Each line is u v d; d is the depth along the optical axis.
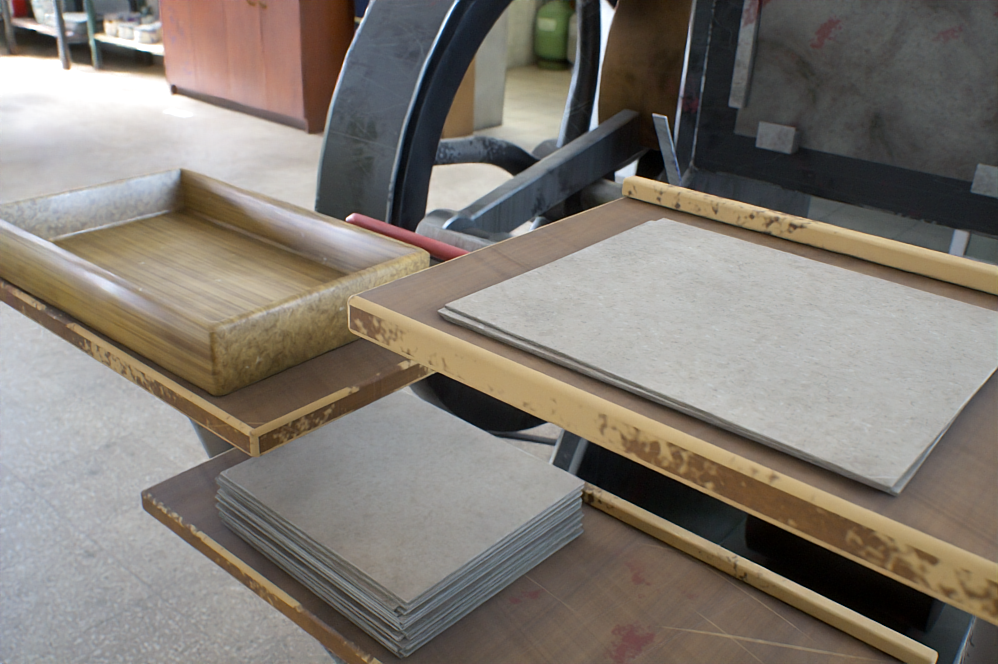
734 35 1.006
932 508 0.246
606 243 0.409
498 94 4.925
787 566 1.453
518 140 4.748
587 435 0.296
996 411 0.296
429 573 0.492
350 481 0.564
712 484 0.271
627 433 0.286
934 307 0.360
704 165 1.075
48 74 5.710
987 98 0.867
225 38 4.820
